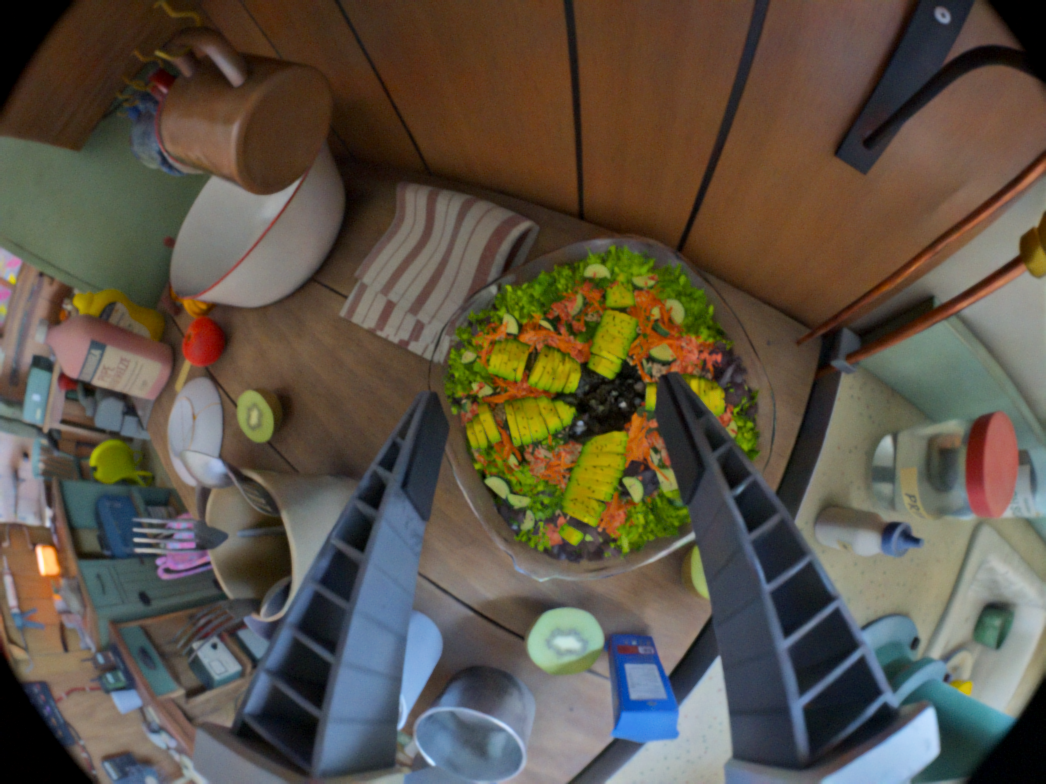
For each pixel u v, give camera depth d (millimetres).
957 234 79
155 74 89
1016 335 85
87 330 217
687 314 237
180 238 271
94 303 261
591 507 208
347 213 376
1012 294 75
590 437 229
